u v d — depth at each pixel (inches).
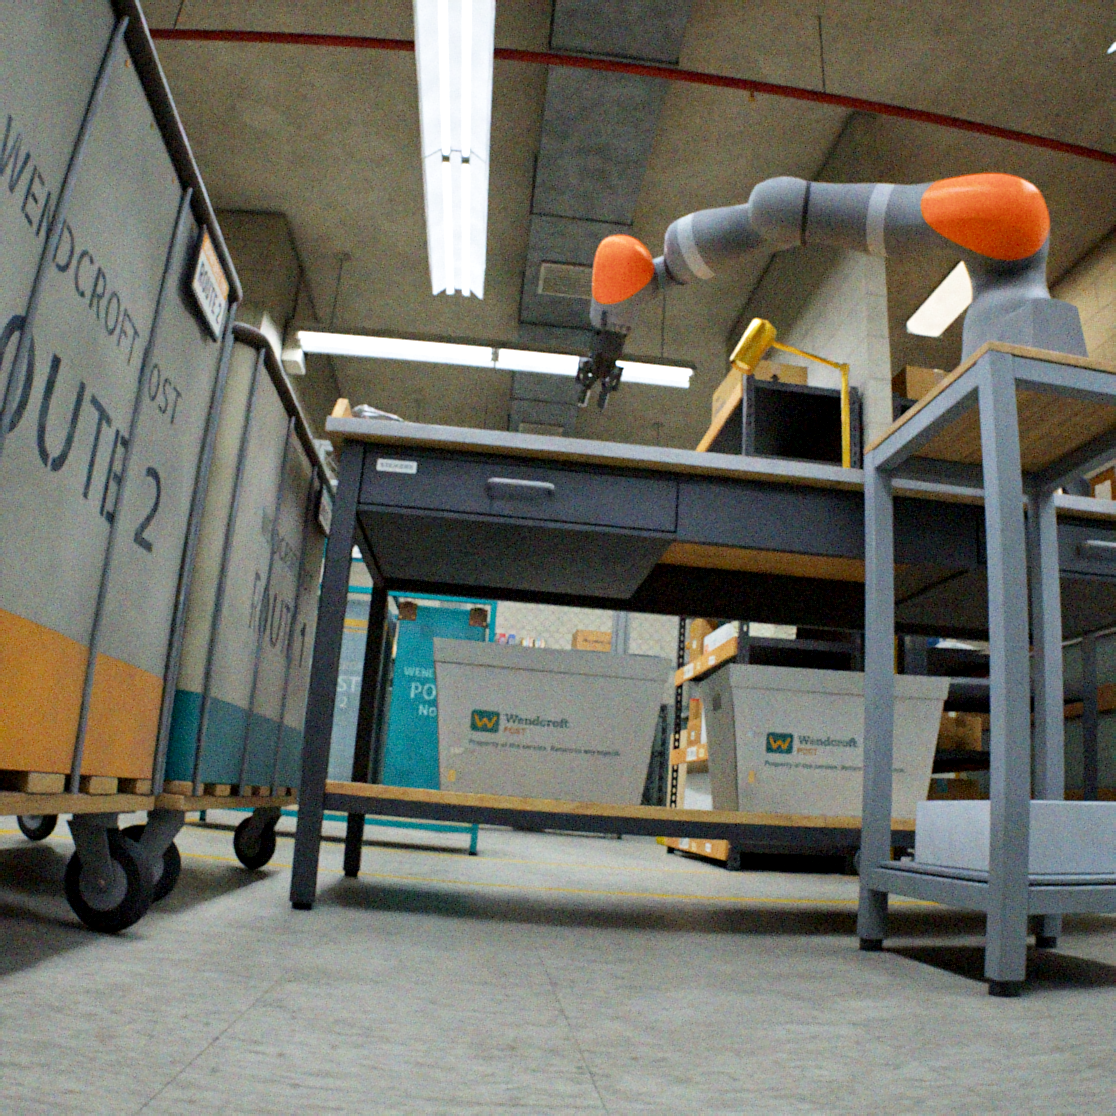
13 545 30.54
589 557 77.55
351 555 68.55
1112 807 49.83
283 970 41.42
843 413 78.95
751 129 178.75
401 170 200.12
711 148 185.70
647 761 75.07
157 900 54.82
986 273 64.91
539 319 232.76
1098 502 72.25
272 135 189.55
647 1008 40.11
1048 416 59.54
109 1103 21.43
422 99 143.37
